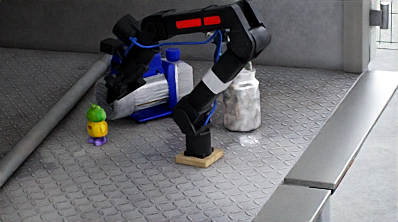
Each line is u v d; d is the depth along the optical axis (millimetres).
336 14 2913
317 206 2079
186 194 2170
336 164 2288
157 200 2148
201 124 2353
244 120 2502
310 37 2969
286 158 2337
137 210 2104
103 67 3011
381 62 6378
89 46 3273
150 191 2195
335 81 2870
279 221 2021
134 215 2082
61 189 2230
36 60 3234
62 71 3101
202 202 2126
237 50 2147
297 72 2971
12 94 2905
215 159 2338
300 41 2985
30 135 2446
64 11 3264
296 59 3010
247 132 2513
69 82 2989
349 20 2886
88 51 3281
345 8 2878
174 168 2313
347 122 2545
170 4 3108
